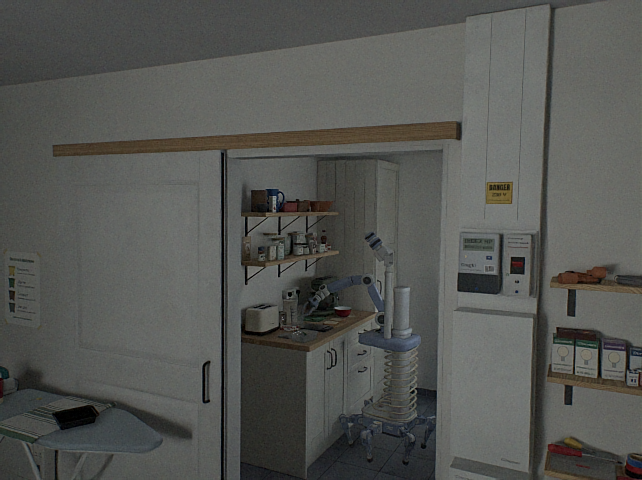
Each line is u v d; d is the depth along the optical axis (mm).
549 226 1780
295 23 1889
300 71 2164
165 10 1785
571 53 1726
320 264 4915
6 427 2290
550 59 1754
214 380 2376
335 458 3880
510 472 1787
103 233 2641
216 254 2335
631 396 1703
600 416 1745
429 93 1935
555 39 1744
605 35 1682
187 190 2394
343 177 4765
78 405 2543
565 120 1743
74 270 2744
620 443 1724
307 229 4753
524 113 1736
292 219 4507
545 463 1730
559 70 1744
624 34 1660
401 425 3825
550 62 1754
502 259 1761
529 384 1690
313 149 2156
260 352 3692
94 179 2643
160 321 2505
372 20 1851
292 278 4547
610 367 1651
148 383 2554
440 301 1955
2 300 3100
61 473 2864
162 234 2471
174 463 2511
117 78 2612
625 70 1663
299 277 4661
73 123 2765
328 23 1885
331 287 4047
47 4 1757
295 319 4233
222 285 2346
